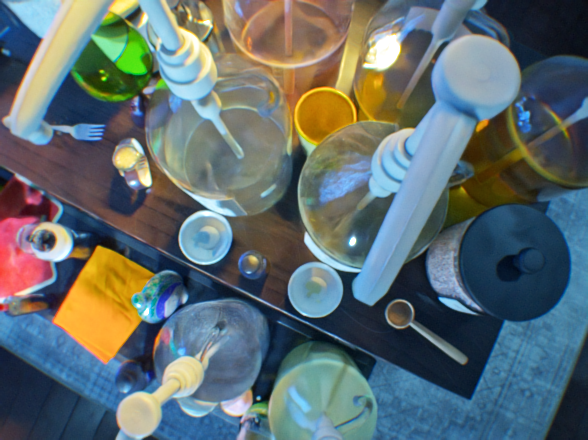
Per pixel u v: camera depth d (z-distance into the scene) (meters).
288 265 0.556
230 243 0.539
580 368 1.392
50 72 0.160
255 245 0.560
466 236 0.413
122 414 0.299
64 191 0.570
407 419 1.368
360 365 0.708
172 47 0.250
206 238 0.555
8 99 0.590
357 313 0.548
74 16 0.160
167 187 0.571
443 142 0.151
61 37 0.159
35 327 1.407
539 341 1.401
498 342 1.401
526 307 0.402
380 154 0.272
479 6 0.309
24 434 1.359
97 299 0.718
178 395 0.401
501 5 1.584
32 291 0.724
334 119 0.539
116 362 1.393
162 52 0.254
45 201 0.742
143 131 0.582
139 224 0.564
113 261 0.729
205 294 0.724
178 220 0.565
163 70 0.280
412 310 0.527
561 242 0.411
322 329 0.545
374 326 0.546
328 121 0.552
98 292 0.720
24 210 0.734
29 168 0.575
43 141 0.175
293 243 0.560
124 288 0.721
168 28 0.231
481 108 0.149
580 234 1.453
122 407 0.300
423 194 0.150
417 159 0.153
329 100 0.498
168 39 0.241
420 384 1.384
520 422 1.363
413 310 0.526
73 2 0.160
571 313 1.414
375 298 0.152
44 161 0.577
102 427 1.366
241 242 0.561
